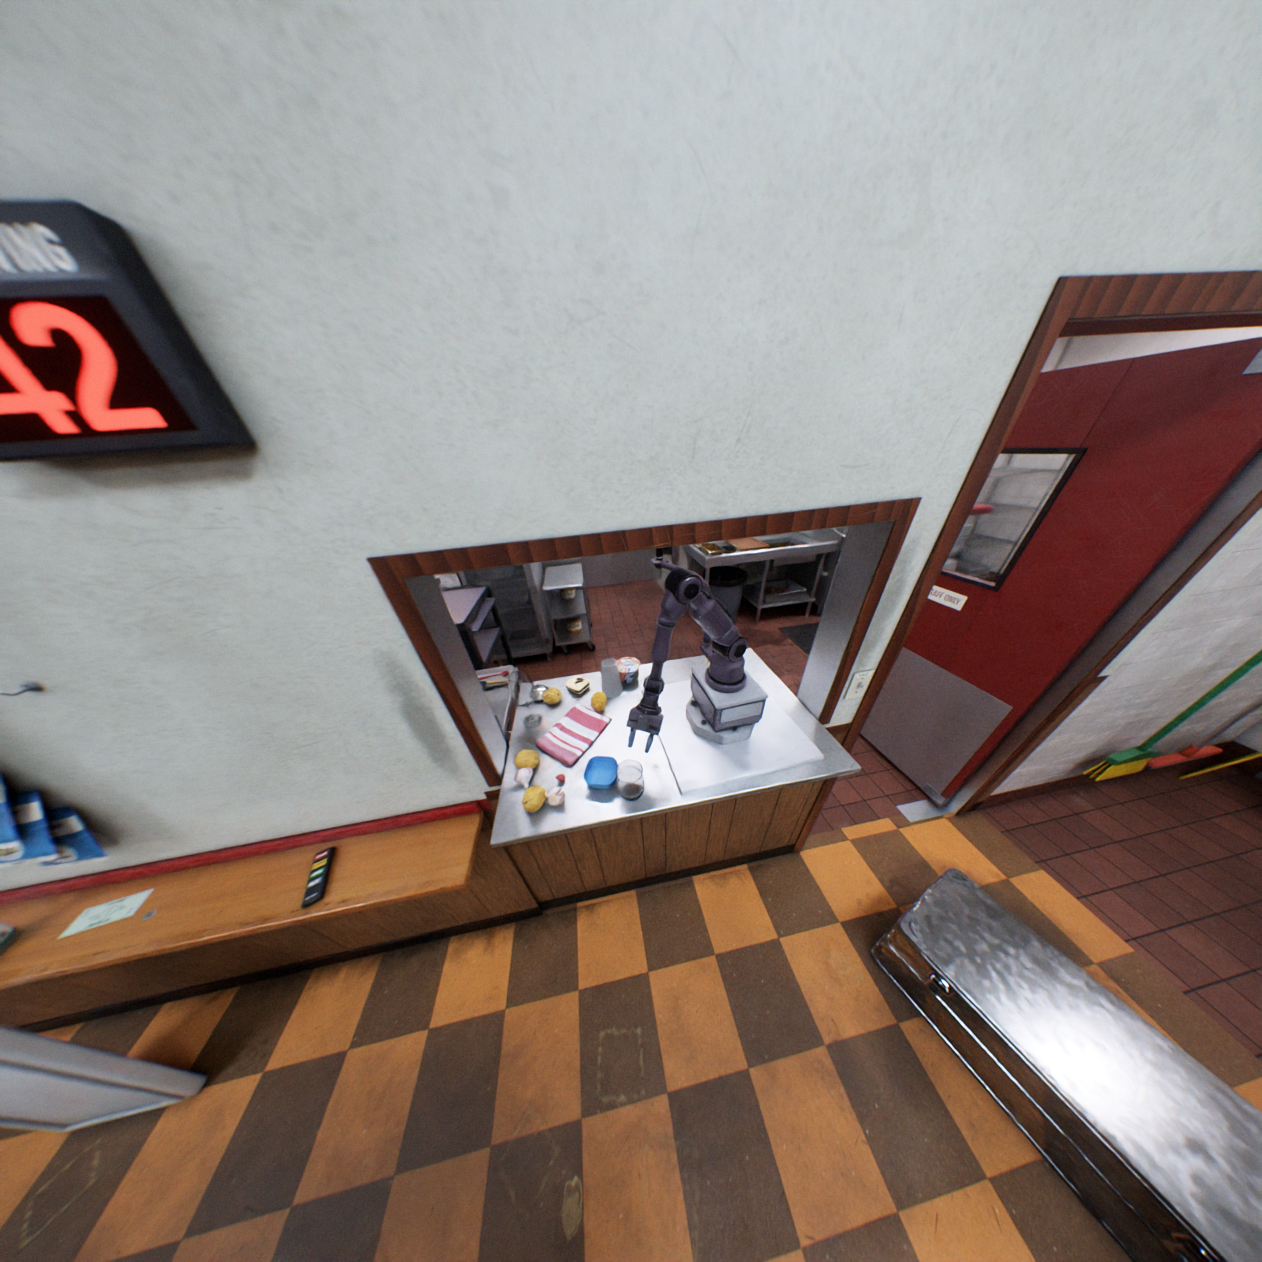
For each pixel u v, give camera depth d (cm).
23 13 29.6
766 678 129.8
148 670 63.3
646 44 35.7
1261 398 83.0
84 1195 101.1
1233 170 50.0
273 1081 117.6
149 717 68.7
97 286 35.5
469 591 245.3
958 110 42.1
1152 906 141.5
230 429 44.3
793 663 308.2
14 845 69.2
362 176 37.2
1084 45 40.9
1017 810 179.7
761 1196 93.6
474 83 35.3
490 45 34.2
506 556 62.5
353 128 35.5
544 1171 99.2
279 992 137.6
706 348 50.9
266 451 48.8
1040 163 46.0
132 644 60.3
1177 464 95.6
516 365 48.3
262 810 88.9
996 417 63.9
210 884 90.5
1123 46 41.5
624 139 38.9
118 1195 100.7
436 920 139.8
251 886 89.3
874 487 68.1
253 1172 102.5
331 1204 97.1
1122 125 45.4
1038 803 182.2
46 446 41.4
